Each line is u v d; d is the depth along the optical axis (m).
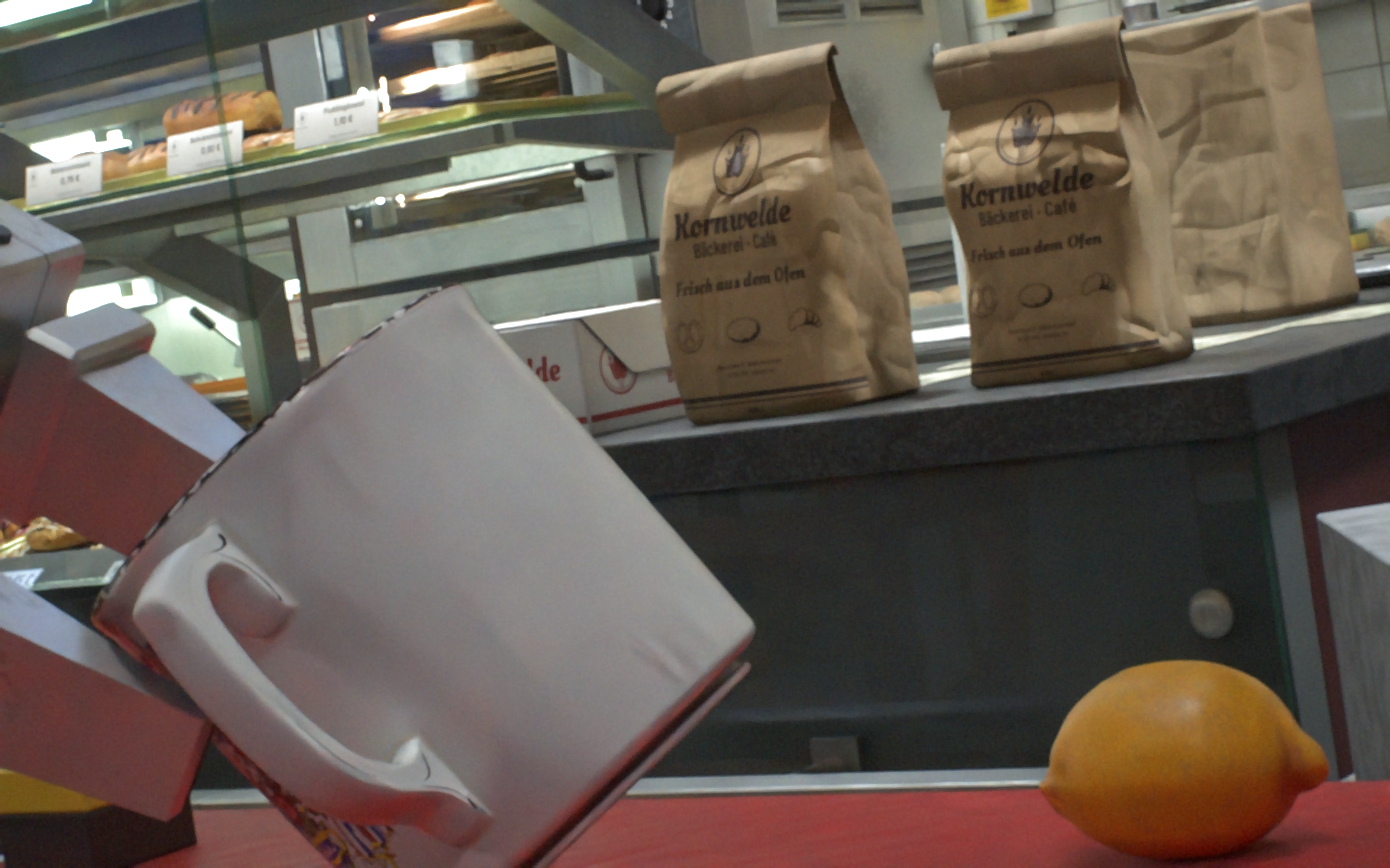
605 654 0.443
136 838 1.459
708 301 2.187
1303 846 1.099
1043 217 2.050
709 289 2.187
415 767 0.431
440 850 0.443
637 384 2.337
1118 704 1.094
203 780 2.495
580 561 0.448
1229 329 2.382
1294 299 2.426
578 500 0.454
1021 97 2.086
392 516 0.440
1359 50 5.144
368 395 0.445
